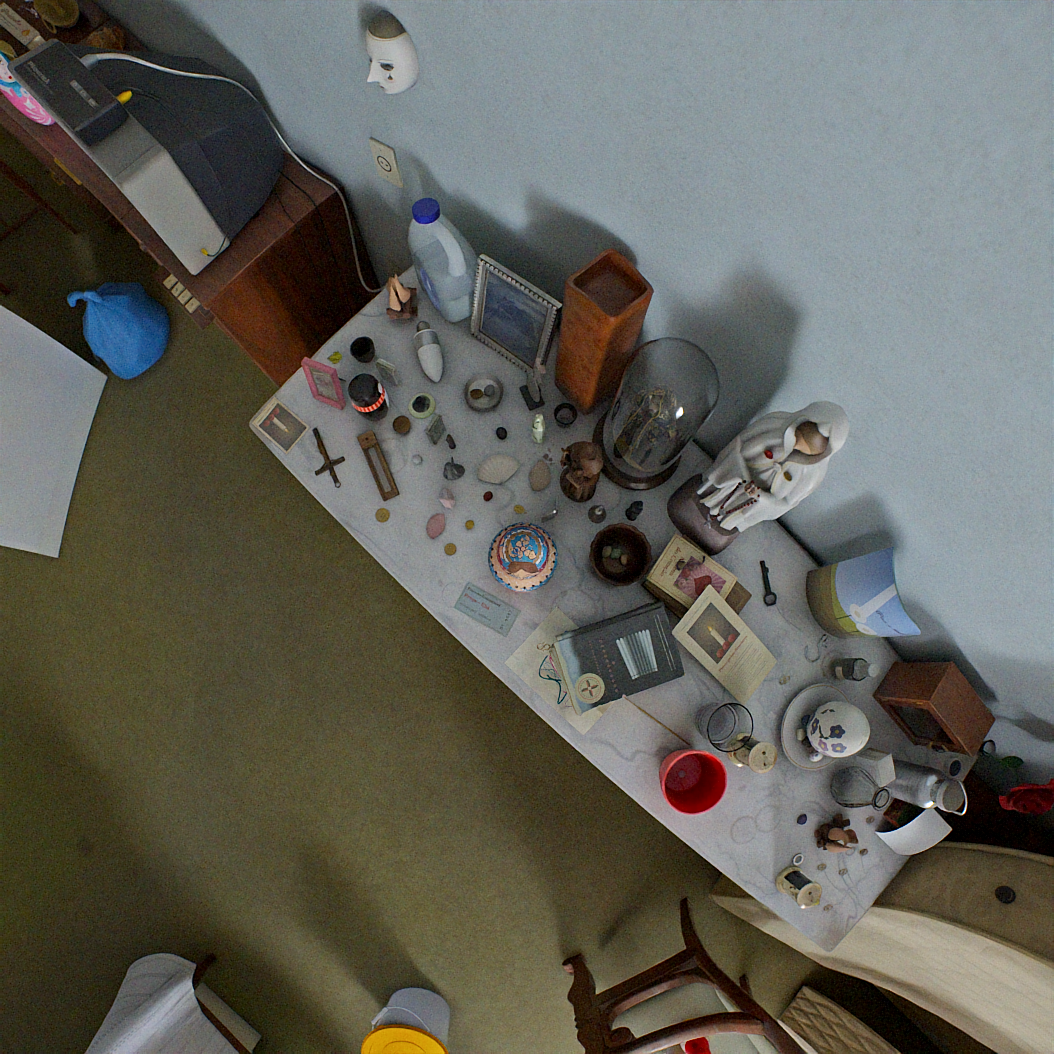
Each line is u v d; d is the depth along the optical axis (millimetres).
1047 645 594
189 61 924
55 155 1212
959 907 751
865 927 992
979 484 532
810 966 1608
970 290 376
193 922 1624
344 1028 1574
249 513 1836
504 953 1636
